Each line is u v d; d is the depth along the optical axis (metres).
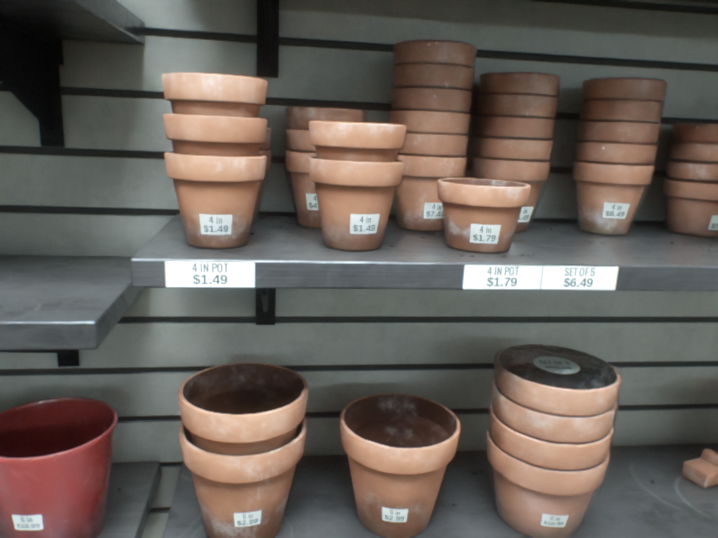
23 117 0.760
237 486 0.672
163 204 0.808
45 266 0.741
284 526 0.759
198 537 0.733
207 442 0.668
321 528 0.759
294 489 0.837
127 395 0.864
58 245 0.802
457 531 0.765
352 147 0.575
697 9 0.852
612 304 0.936
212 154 0.564
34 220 0.791
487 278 0.594
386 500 0.721
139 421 0.879
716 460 0.905
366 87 0.808
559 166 0.872
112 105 0.770
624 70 0.850
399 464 0.690
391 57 0.803
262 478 0.670
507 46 0.820
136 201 0.802
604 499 0.847
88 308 0.589
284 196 0.827
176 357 0.861
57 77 0.749
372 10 0.786
